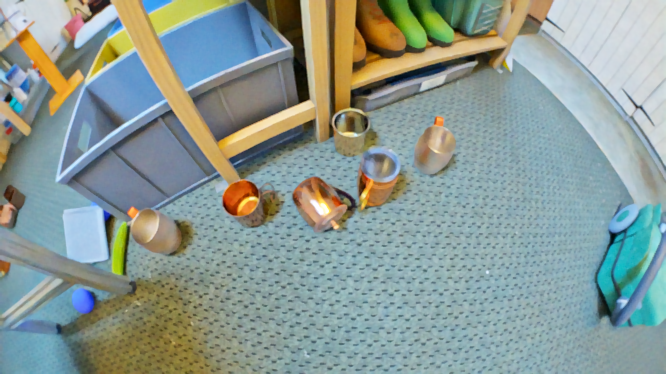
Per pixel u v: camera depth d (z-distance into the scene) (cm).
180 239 49.9
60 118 76.2
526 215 56.4
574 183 62.1
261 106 49.8
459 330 43.6
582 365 34.3
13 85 58.4
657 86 53.7
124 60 45.9
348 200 57.5
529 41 112.3
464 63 74.4
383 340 43.1
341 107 60.5
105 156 33.5
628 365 28.8
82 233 42.6
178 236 48.7
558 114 78.7
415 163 60.1
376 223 55.0
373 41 59.2
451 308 46.0
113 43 59.8
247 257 50.4
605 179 63.9
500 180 61.4
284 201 56.9
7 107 49.8
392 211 56.4
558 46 115.8
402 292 47.8
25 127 68.7
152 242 40.7
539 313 43.8
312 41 37.9
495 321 44.0
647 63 54.4
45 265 18.8
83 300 35.6
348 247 52.3
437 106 73.8
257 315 44.7
